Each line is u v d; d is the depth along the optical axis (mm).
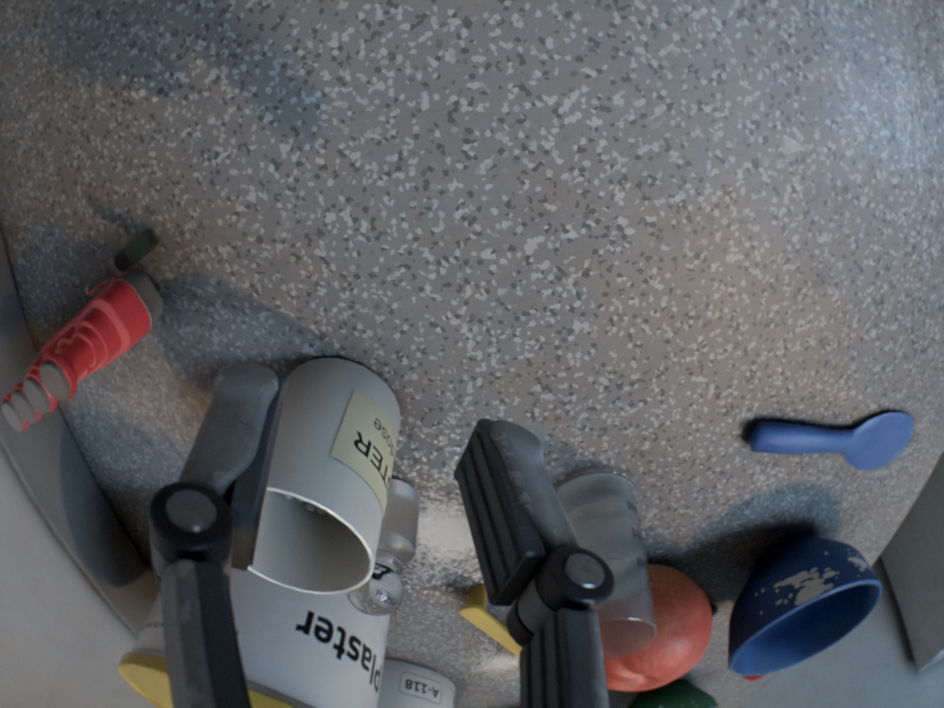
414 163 189
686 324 213
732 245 194
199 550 57
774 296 203
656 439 244
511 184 191
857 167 169
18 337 232
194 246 211
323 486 169
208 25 163
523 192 192
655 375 226
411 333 225
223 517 62
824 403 228
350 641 243
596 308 213
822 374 220
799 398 227
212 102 180
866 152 164
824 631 261
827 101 158
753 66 157
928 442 238
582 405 237
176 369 246
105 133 185
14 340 229
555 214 195
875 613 983
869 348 210
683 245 196
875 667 826
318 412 198
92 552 286
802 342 212
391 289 215
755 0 143
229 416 80
